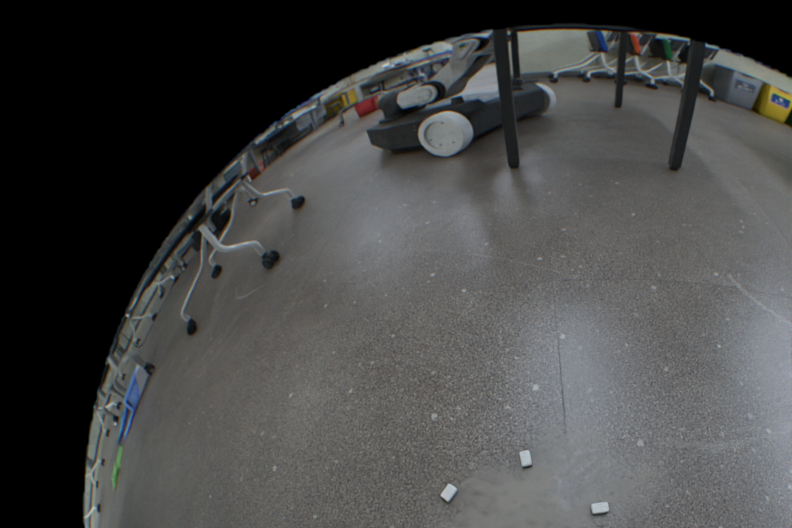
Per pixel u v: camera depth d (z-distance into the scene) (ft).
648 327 1.726
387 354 1.709
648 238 1.879
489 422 1.625
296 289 1.879
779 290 1.821
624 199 1.981
